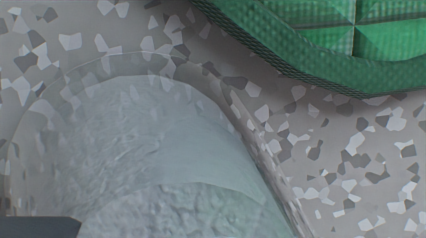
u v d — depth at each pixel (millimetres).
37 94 135
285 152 147
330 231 154
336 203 153
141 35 136
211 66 140
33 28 132
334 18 132
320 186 151
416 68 138
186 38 137
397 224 157
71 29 133
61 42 134
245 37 132
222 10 128
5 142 137
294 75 136
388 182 154
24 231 77
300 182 150
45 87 135
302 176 150
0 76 133
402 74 138
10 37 132
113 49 136
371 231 156
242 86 142
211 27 138
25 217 82
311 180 150
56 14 132
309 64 134
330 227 154
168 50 137
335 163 150
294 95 144
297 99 145
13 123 136
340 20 132
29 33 132
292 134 147
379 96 142
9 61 133
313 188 151
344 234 155
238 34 132
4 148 137
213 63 140
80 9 132
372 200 154
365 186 153
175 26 136
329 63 135
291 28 132
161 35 136
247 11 129
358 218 155
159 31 136
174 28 136
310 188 151
